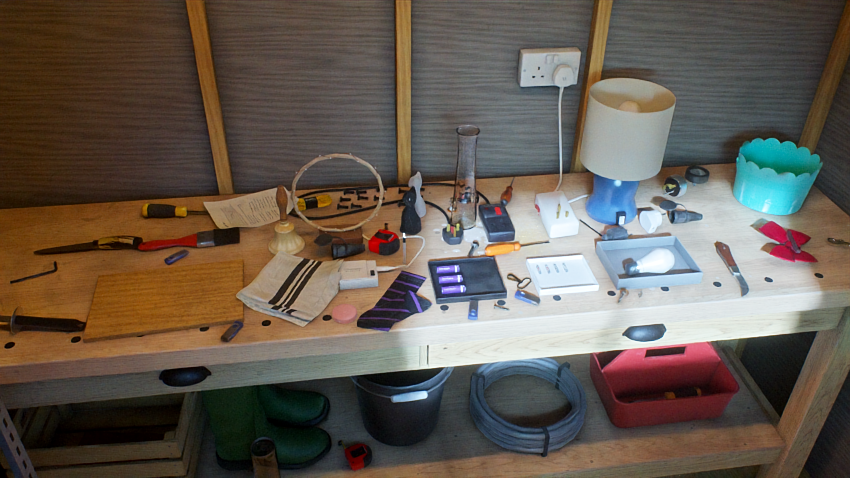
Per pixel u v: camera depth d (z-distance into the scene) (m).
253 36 1.659
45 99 1.668
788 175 1.733
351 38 1.697
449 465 1.885
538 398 2.082
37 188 1.789
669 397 2.062
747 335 1.683
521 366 2.135
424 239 1.685
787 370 2.248
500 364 2.096
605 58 1.825
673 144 2.004
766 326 1.675
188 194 1.862
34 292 1.506
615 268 1.604
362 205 1.807
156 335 1.407
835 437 2.048
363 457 1.864
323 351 1.434
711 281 1.580
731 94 1.941
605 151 1.625
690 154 2.032
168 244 1.635
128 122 1.729
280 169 1.862
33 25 1.573
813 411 1.870
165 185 1.838
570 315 1.482
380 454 1.910
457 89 1.811
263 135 1.801
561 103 1.878
